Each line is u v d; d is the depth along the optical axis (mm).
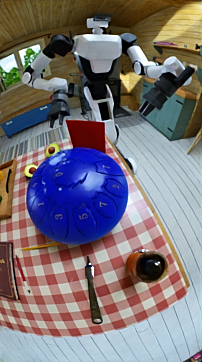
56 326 141
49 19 567
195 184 1188
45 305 190
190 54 667
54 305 194
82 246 311
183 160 1423
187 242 834
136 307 183
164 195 1160
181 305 451
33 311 168
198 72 699
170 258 259
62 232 224
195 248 776
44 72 1663
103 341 319
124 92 2511
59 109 470
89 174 262
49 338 298
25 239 322
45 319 154
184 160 1422
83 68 499
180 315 373
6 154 1802
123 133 1817
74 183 248
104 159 307
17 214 376
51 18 554
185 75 229
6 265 243
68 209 227
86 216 227
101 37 316
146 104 410
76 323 156
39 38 968
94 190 245
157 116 1689
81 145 513
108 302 204
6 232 332
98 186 251
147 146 1611
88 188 245
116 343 288
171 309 457
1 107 1791
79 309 191
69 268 272
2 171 507
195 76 859
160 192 1185
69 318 168
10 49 891
